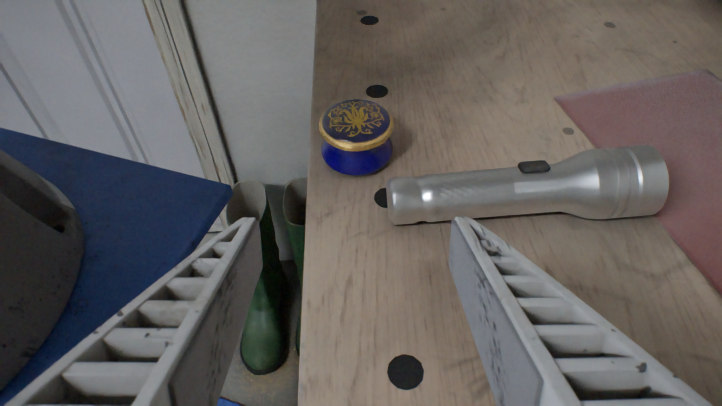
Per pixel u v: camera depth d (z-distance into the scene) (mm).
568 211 298
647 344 255
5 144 425
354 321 268
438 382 245
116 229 358
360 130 322
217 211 375
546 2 507
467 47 451
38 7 924
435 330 263
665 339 256
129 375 81
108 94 1087
